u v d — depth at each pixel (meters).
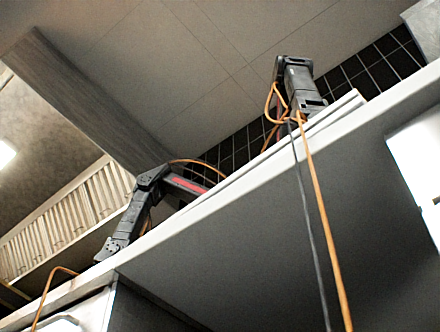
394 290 0.789
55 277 2.638
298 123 0.608
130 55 2.139
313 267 0.739
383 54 1.941
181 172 2.496
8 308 2.540
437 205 0.424
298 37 2.072
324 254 0.717
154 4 1.975
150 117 2.369
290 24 2.031
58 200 2.617
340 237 0.690
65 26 2.037
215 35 2.072
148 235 0.742
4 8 1.963
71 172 2.608
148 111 2.345
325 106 0.766
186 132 2.429
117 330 0.700
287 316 0.840
